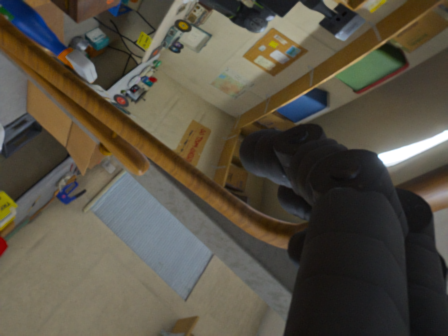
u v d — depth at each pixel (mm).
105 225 3001
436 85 243
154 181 606
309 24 258
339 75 272
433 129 263
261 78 308
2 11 425
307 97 298
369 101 273
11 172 2920
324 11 247
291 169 67
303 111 308
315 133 70
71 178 2869
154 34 334
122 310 2723
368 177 51
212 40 307
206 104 359
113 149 488
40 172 3013
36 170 3009
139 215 3211
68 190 3029
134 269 2912
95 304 2672
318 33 259
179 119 394
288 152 68
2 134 490
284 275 572
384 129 282
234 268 616
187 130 399
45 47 429
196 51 323
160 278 2957
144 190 3350
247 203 432
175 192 588
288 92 303
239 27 287
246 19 280
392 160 297
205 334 2872
